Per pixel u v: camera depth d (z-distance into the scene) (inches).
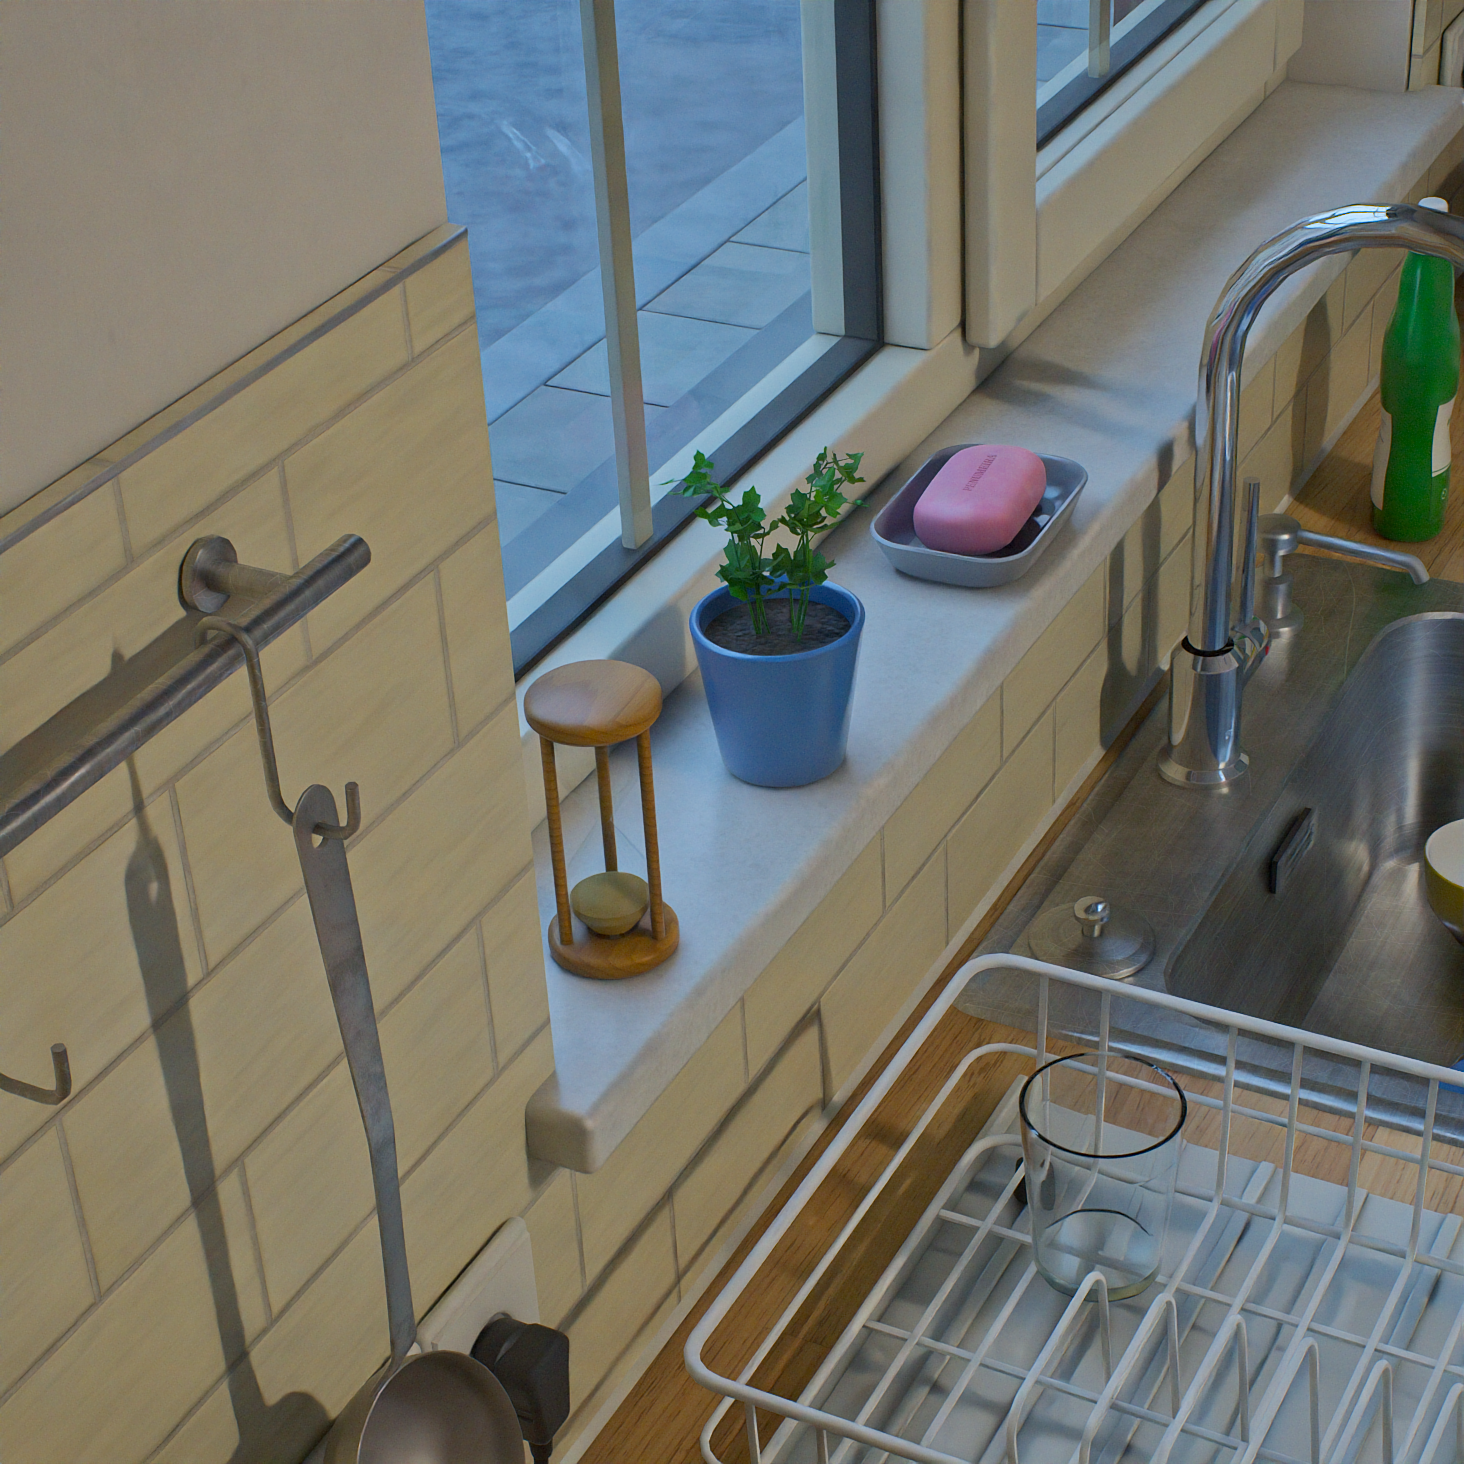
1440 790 73.52
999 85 60.61
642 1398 50.00
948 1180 52.54
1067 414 64.21
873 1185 54.42
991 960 51.62
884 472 61.68
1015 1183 52.46
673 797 51.75
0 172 30.23
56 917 33.10
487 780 41.42
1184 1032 57.72
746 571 51.31
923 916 58.72
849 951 55.46
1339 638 70.53
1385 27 79.77
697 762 52.70
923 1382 49.57
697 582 54.71
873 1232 53.30
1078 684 64.51
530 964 43.79
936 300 62.25
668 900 49.03
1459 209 87.69
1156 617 68.71
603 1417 49.51
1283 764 65.87
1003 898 62.12
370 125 36.07
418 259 36.94
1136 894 61.83
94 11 31.02
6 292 30.71
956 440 63.39
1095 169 66.85
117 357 32.59
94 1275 35.27
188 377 33.84
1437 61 81.53
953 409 64.49
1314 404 77.45
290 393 35.06
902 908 57.55
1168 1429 47.16
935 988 59.53
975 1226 51.75
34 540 31.36
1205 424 61.06
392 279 36.47
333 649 37.10
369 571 37.47
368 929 39.34
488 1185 44.09
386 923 39.73
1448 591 72.17
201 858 35.44
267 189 34.44
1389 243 57.14
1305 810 66.57
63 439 32.05
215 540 33.99
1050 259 65.46
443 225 37.86
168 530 33.46
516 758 42.05
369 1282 41.41
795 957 53.11
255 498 34.87
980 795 60.26
